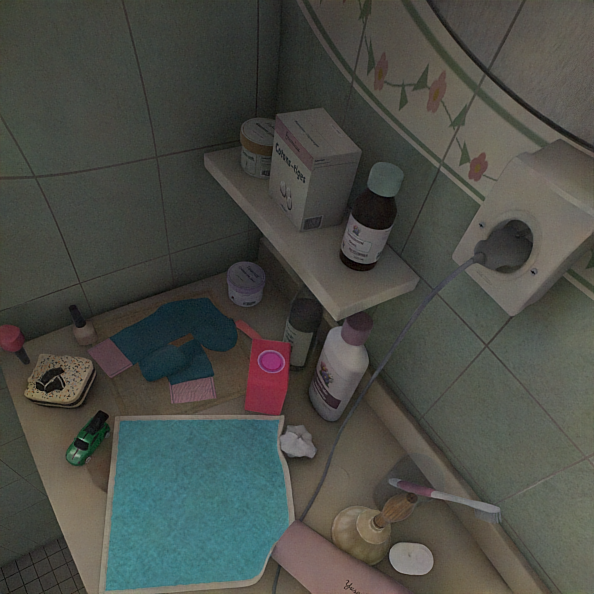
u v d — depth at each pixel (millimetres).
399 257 442
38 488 954
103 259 554
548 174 264
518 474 435
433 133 345
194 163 507
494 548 501
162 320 622
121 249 557
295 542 437
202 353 605
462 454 500
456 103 324
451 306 414
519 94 295
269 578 477
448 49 323
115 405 553
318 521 516
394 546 504
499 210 288
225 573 471
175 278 657
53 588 1192
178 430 545
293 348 560
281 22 455
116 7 390
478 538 520
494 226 297
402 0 346
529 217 274
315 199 407
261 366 512
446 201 361
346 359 465
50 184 440
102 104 414
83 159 437
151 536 480
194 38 421
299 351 562
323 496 532
